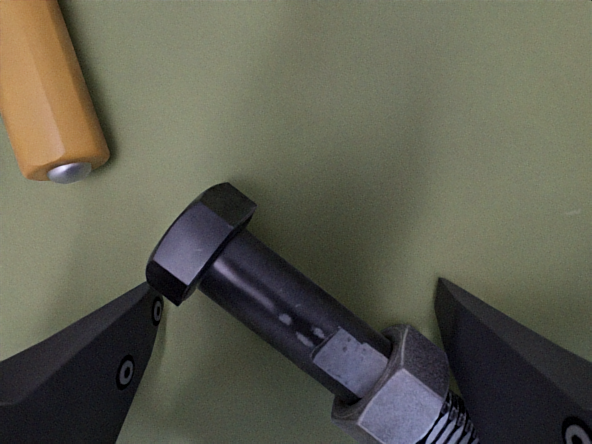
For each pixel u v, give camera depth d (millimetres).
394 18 127
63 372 82
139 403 134
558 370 80
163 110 130
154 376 133
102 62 129
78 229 132
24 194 132
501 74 127
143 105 130
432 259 130
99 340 93
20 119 106
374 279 131
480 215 129
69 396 84
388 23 127
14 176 131
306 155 129
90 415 91
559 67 127
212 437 134
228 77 129
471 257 130
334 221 130
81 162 114
